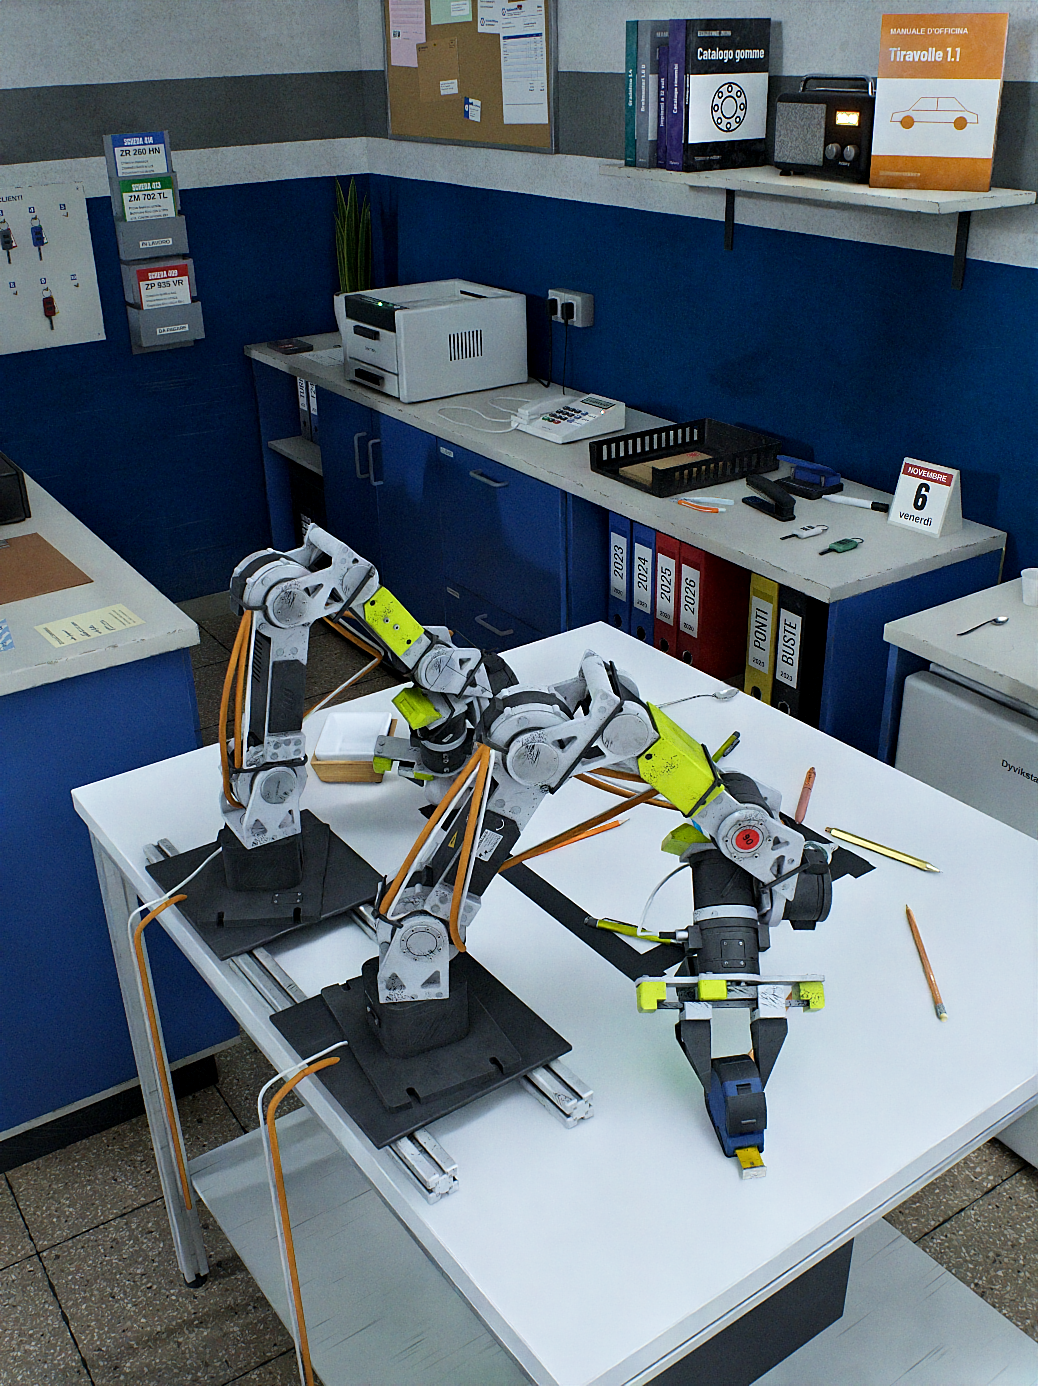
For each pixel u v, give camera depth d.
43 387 3.964
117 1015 2.309
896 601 2.420
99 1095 2.349
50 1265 2.139
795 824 1.596
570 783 1.696
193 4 3.798
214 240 4.089
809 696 2.628
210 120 3.948
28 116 3.666
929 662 2.243
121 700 2.096
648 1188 1.099
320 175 4.200
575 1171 1.117
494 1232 1.061
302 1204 1.957
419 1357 1.721
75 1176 2.311
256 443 4.417
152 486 4.270
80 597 2.215
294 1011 1.256
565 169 3.418
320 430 3.926
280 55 3.990
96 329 3.973
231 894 1.415
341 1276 1.840
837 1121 1.160
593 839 1.578
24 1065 2.240
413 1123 1.122
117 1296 2.084
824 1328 1.740
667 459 2.951
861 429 2.808
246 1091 2.496
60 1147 2.367
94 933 2.223
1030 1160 2.223
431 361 3.485
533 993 1.328
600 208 3.342
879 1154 1.124
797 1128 1.154
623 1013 1.297
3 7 3.530
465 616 3.468
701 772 1.092
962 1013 1.283
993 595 2.260
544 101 3.392
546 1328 0.980
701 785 1.097
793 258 2.838
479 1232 1.062
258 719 1.375
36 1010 2.214
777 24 2.697
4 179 3.692
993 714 2.053
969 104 2.258
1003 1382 1.662
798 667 2.589
